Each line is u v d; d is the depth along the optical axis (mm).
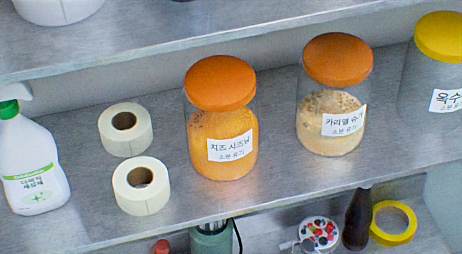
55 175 1073
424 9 1302
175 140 1205
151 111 1249
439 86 1270
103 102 1265
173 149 1192
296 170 1158
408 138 1195
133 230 1092
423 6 1296
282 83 1285
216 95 1029
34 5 830
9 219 1110
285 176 1151
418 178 1684
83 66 821
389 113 1232
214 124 1130
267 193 1130
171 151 1190
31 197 1076
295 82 1286
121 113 1194
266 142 1197
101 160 1181
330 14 861
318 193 1134
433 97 1133
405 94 1260
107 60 824
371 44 1333
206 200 1124
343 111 1178
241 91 1033
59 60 813
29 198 1077
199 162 1132
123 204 1098
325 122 1107
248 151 1109
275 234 1681
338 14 864
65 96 1232
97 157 1185
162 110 1250
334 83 1050
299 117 1172
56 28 849
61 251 1071
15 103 962
